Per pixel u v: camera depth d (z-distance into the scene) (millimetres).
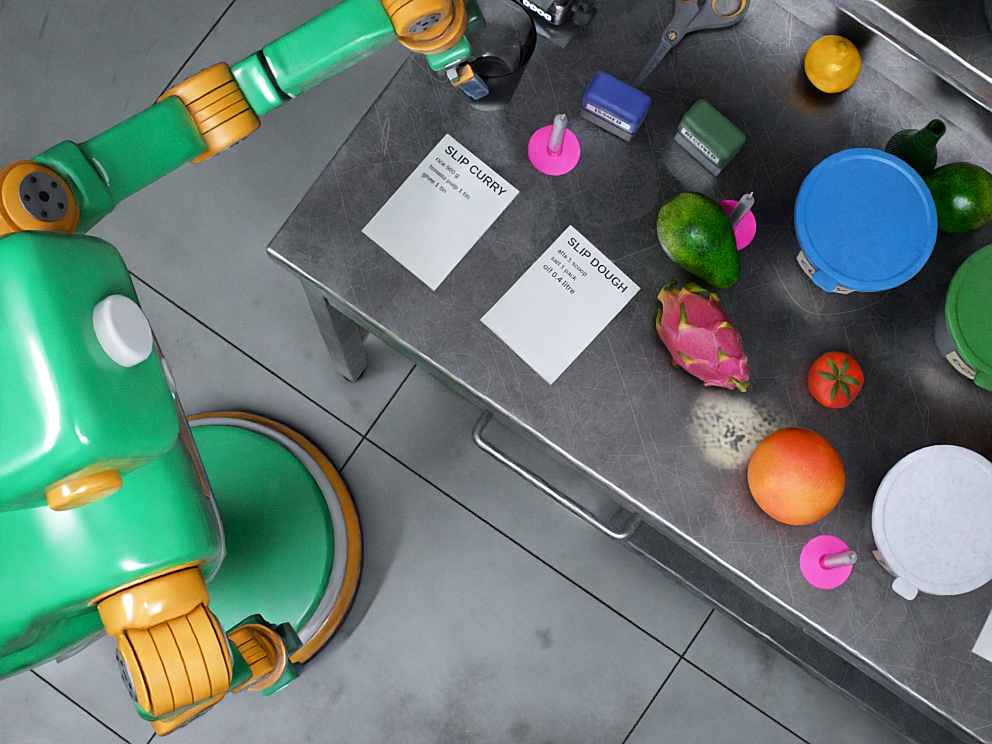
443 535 2498
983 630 1643
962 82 1168
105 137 1288
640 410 1676
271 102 1378
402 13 1348
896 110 1733
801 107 1731
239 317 2545
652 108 1727
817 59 1677
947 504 1559
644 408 1676
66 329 919
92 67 2605
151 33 2616
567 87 1729
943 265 1707
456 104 1723
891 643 1643
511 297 1687
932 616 1648
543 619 2481
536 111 1724
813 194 1605
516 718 2457
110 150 1287
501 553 2496
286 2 2628
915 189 1608
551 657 2472
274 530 2313
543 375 1675
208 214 2570
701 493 1663
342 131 2596
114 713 2444
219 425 2343
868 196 1606
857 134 1728
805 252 1597
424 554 2493
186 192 2575
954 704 1634
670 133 1723
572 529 2504
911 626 1646
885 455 1674
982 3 1152
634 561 2498
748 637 2483
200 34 2617
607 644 2477
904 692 1641
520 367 1680
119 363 950
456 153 1710
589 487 2515
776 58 1739
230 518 2315
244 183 2579
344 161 1710
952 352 1630
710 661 2476
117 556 1145
